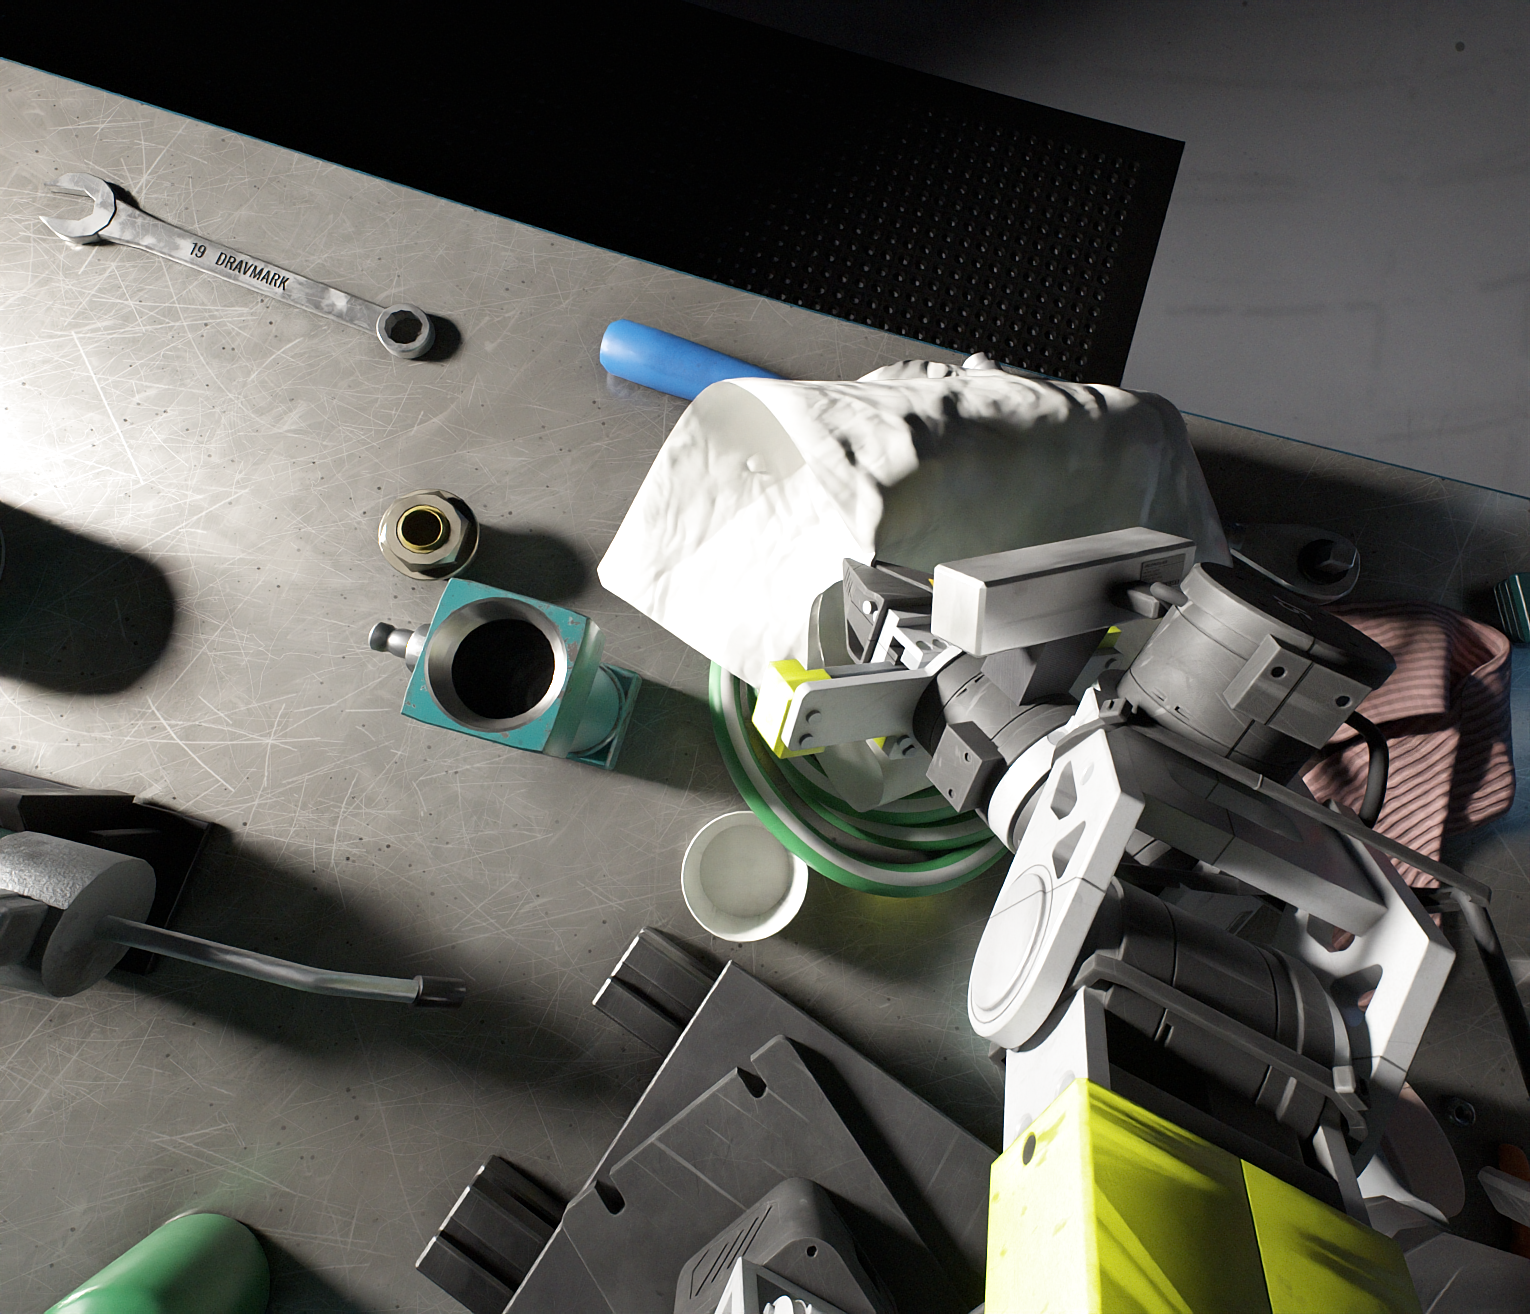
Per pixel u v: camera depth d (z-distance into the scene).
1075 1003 0.209
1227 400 1.534
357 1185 0.474
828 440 0.405
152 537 0.524
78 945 0.402
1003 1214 0.190
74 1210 0.469
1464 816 0.515
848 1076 0.446
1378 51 1.644
